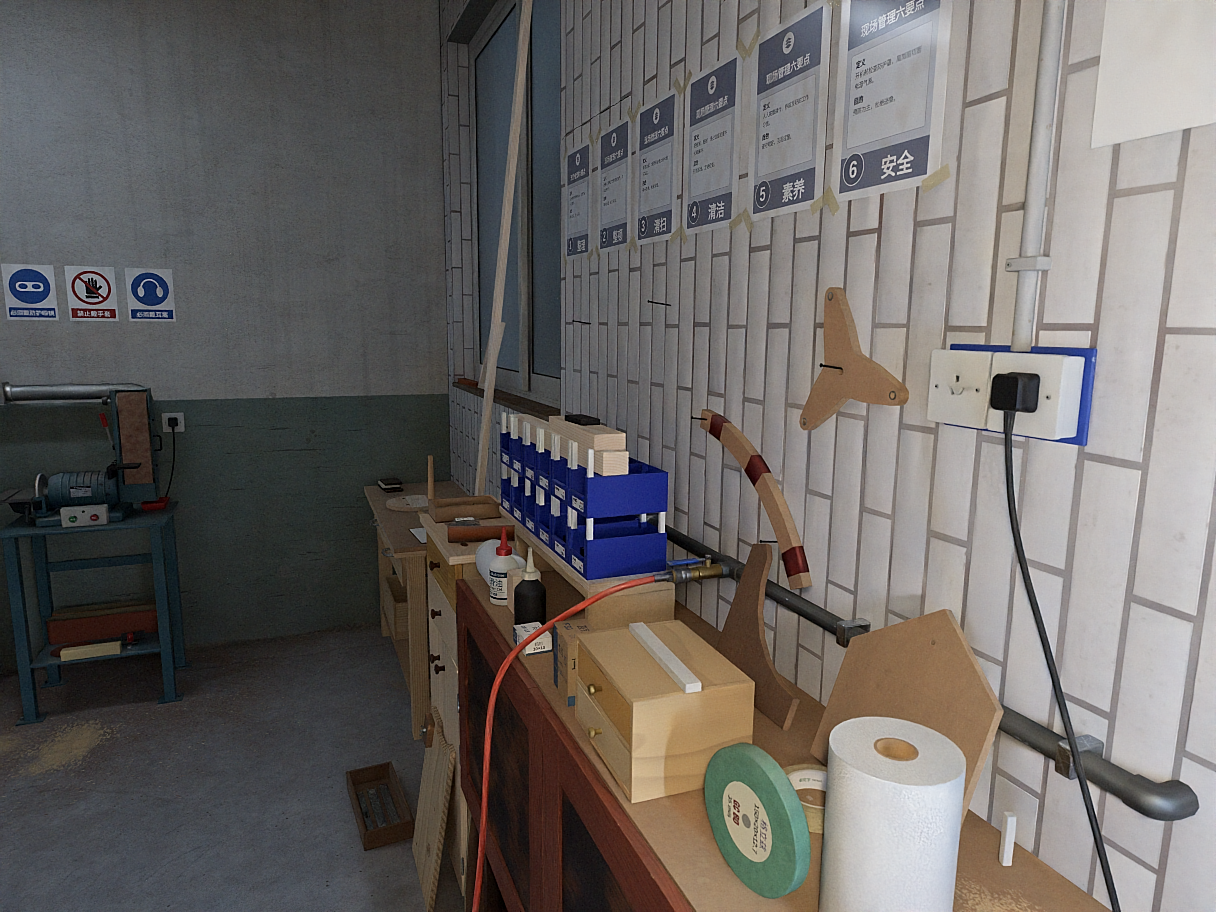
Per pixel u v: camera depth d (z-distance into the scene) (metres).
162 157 3.376
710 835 0.910
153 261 3.424
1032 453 0.860
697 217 1.518
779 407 1.301
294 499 3.805
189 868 2.241
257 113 3.487
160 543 3.117
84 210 3.300
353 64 3.603
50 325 3.318
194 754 2.830
